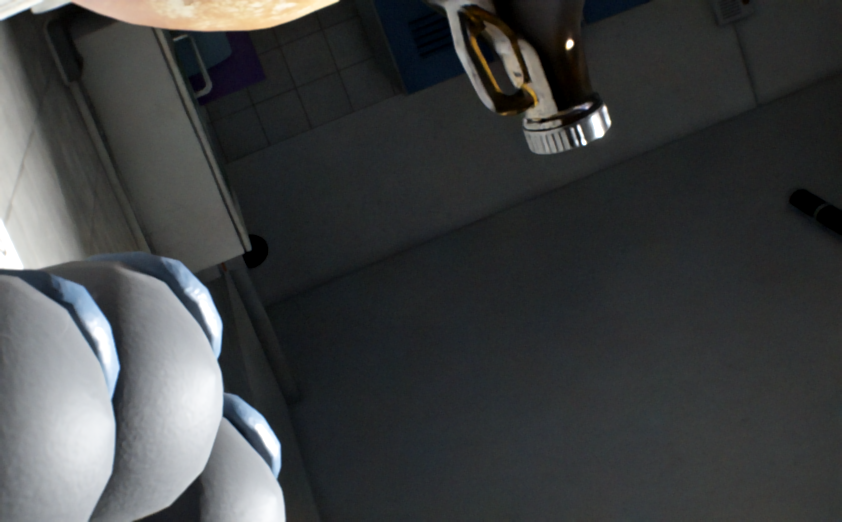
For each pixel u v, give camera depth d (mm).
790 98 5185
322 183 4995
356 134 4968
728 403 3396
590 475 3322
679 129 5193
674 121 5180
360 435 3918
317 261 5073
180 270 107
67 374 76
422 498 3493
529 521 3233
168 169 2159
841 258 3873
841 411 3181
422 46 4417
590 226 4722
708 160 4898
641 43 5071
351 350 4470
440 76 4460
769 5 5122
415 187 5064
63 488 75
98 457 77
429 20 4401
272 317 4965
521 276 4541
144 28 2090
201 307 108
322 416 4109
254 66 3637
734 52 5148
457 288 4632
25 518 74
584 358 3877
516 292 4440
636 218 4648
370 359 4359
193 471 102
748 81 5191
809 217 4145
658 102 5147
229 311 3425
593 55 5050
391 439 3834
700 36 5105
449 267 4822
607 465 3336
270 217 4994
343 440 3925
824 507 2875
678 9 5060
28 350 74
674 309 3955
